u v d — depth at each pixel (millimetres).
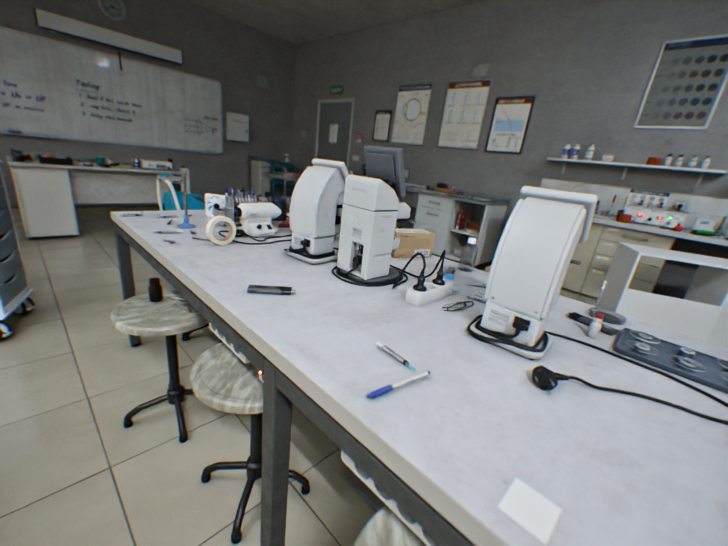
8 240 1873
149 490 1133
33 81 4269
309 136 6700
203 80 5595
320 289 1000
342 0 4467
